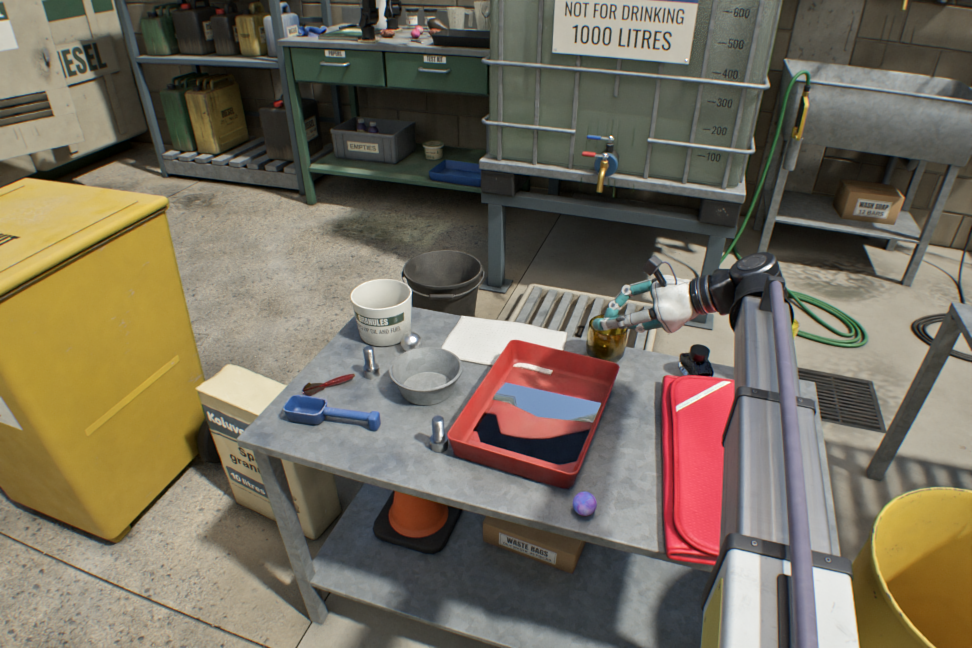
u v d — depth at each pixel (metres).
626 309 2.434
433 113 3.662
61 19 3.410
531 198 2.400
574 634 1.203
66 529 1.580
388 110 3.736
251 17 3.193
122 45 3.860
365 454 1.008
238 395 1.420
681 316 0.925
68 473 1.323
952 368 2.243
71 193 1.424
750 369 0.661
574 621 1.227
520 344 1.197
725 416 1.046
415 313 1.371
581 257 2.955
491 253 2.598
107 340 1.344
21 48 3.044
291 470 1.432
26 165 3.487
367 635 1.370
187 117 3.660
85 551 1.526
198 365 1.669
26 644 1.302
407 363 1.163
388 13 3.076
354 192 3.623
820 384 2.161
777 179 2.711
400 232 3.163
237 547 1.559
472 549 1.372
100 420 1.371
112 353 1.366
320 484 1.533
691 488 0.913
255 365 2.210
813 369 2.232
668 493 0.921
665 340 2.379
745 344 0.704
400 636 1.371
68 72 3.526
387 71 2.863
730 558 0.444
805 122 2.518
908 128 2.395
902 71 2.777
